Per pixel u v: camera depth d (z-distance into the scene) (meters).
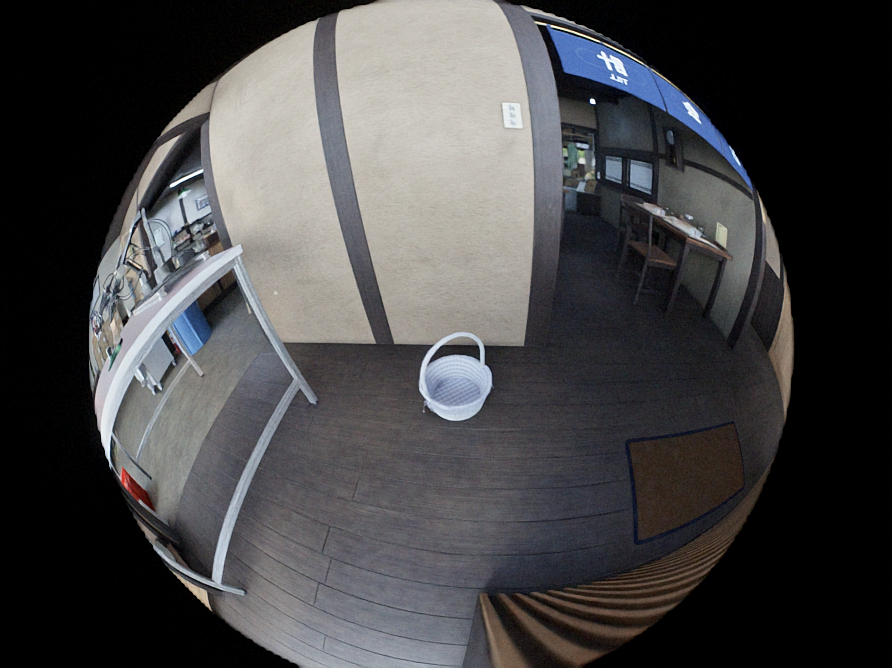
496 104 0.647
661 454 0.786
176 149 0.564
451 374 1.276
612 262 2.252
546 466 0.905
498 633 0.155
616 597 0.208
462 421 1.126
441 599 0.548
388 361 1.473
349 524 0.790
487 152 0.805
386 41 0.416
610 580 0.412
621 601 0.154
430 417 1.160
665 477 0.697
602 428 0.977
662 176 1.650
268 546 0.659
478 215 1.002
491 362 1.381
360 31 0.329
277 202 1.018
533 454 0.955
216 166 0.801
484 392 1.061
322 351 1.610
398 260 1.203
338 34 0.314
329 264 1.259
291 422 1.186
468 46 0.438
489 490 0.869
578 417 1.048
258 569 0.550
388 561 0.674
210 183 0.872
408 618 0.484
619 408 1.034
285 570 0.586
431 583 0.603
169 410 1.256
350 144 0.820
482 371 1.165
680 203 1.512
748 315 0.823
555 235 0.990
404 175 0.916
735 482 0.420
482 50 0.448
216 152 0.728
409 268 1.226
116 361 0.256
